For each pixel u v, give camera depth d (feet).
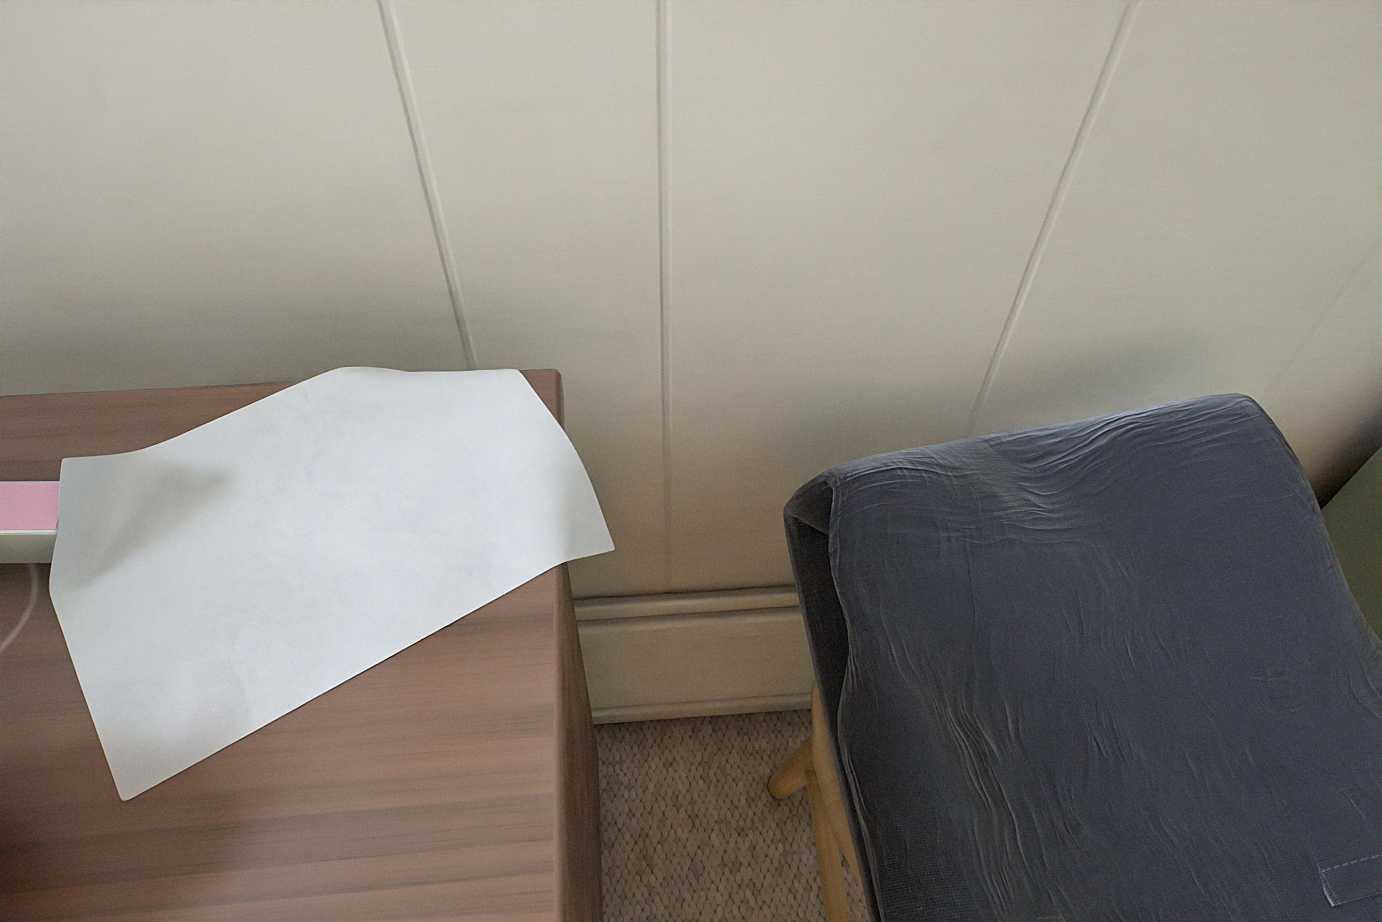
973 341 2.098
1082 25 1.543
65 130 1.551
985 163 1.734
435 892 1.182
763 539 2.660
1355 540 2.477
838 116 1.635
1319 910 1.678
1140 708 1.839
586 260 1.836
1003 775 1.762
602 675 3.140
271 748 1.274
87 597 1.383
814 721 1.903
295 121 1.566
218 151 1.599
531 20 1.465
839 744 1.748
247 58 1.479
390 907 1.172
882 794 1.671
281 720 1.295
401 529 1.452
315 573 1.411
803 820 3.244
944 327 2.056
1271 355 2.214
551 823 1.227
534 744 1.281
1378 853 1.680
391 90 1.536
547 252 1.814
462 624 1.372
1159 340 2.143
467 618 1.377
